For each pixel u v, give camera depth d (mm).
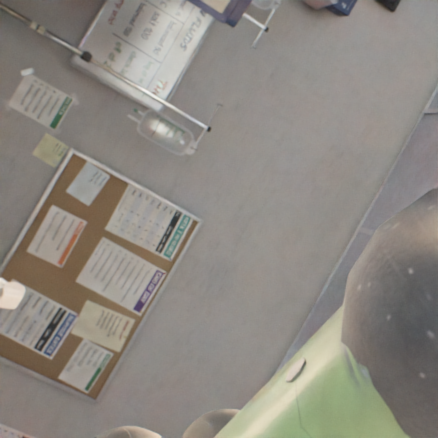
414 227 71
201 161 4403
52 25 4133
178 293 4434
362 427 71
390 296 69
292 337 4637
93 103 4222
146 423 4452
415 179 4411
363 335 71
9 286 1797
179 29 4298
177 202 4387
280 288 4591
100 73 4209
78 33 4171
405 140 4716
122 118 4269
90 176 4238
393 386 69
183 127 4066
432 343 67
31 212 4188
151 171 4334
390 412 70
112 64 4222
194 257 4440
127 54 4237
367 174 4671
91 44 4184
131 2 4219
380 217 4527
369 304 71
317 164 4584
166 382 4461
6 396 4237
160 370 4446
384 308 69
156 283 4383
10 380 4235
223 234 4472
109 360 4353
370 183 4681
